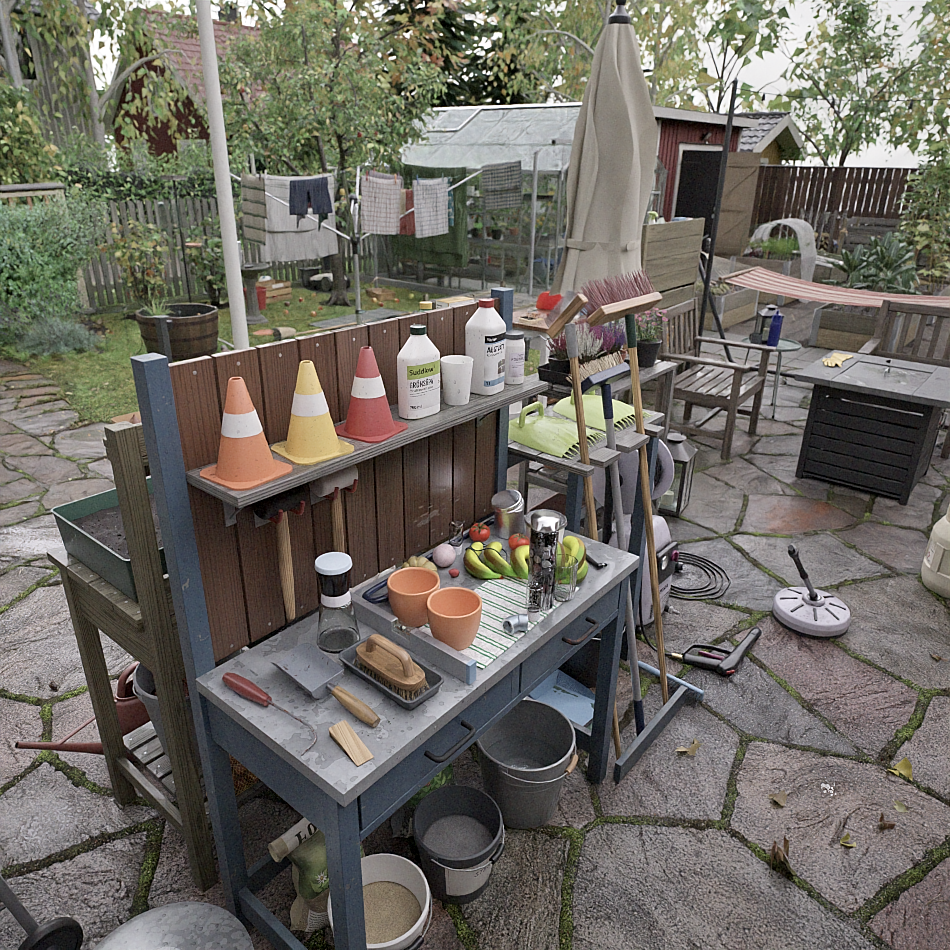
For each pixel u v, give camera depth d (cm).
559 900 190.8
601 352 294.4
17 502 401.4
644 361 329.3
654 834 209.8
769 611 314.5
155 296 854.8
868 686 270.9
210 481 131.0
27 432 502.8
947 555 321.8
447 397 173.2
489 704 157.5
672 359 495.3
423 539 196.6
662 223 543.9
